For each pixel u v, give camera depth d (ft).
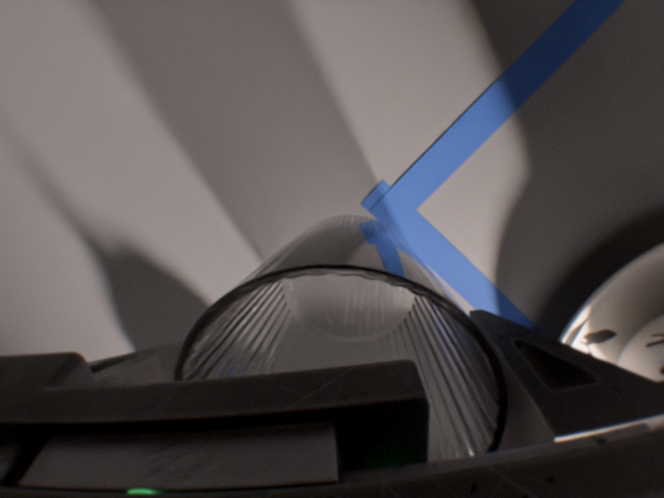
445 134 0.473
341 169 0.500
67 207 0.554
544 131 0.460
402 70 0.455
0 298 0.625
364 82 0.463
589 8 0.408
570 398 0.220
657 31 0.406
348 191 0.508
